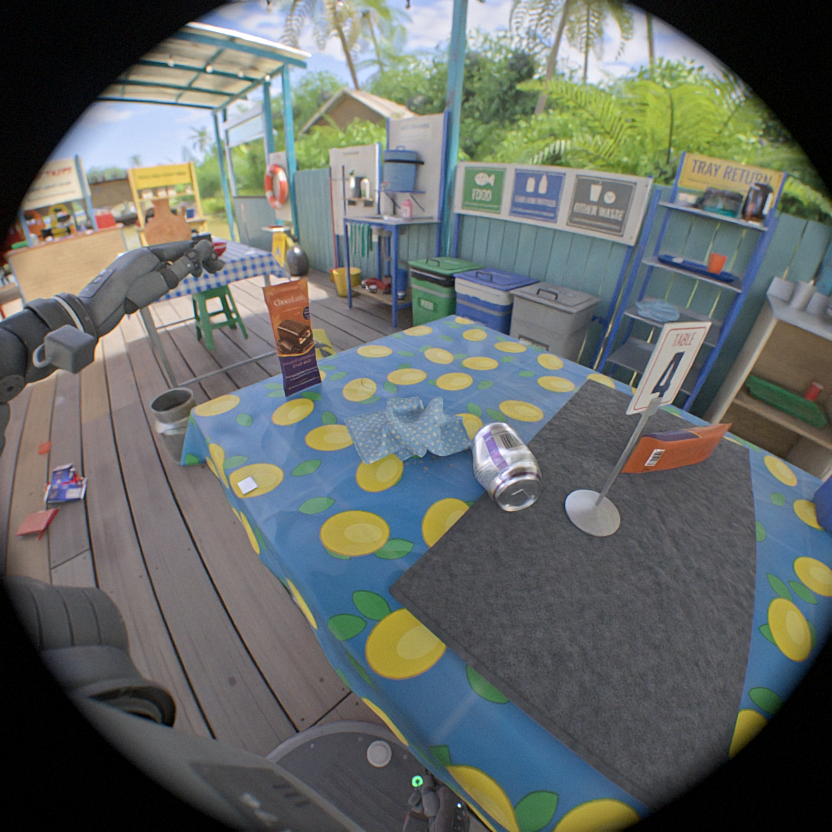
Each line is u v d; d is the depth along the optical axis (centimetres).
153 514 116.1
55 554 94.6
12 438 139.4
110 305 24.9
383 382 63.5
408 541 36.6
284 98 321.5
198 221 338.6
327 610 29.7
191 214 341.9
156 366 208.8
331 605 30.1
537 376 68.8
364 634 28.2
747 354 126.3
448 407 58.0
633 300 185.4
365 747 53.6
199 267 31.7
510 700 24.0
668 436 41.9
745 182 116.7
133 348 230.5
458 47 178.8
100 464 133.3
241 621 89.4
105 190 409.1
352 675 30.1
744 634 26.8
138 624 83.0
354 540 36.2
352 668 28.8
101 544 102.0
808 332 122.6
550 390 64.6
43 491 116.0
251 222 509.8
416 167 244.1
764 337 107.7
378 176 277.5
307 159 1136.6
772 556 34.5
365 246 243.7
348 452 47.6
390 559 34.6
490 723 22.7
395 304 260.4
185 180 307.8
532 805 17.9
